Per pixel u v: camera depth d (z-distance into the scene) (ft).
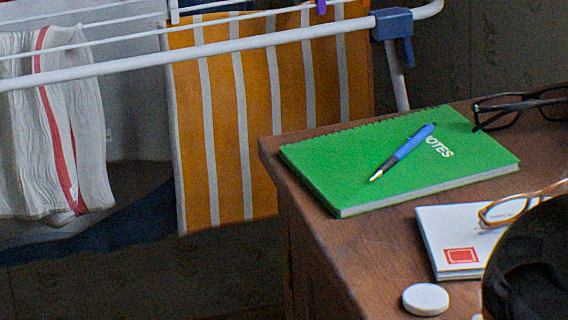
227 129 5.794
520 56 5.906
